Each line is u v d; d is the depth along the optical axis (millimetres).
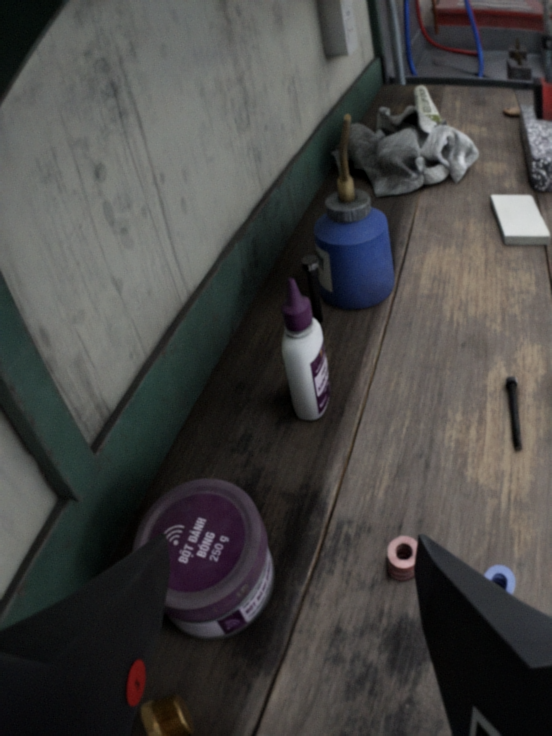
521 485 330
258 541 292
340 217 470
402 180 660
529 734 59
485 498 331
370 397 423
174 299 428
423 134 702
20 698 55
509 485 333
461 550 309
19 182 259
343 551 330
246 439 419
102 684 79
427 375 426
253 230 539
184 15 383
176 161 407
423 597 109
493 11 1673
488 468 347
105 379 354
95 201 324
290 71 609
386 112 747
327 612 301
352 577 315
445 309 481
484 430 372
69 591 313
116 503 362
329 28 695
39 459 289
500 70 1510
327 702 259
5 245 256
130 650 92
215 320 481
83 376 332
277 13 554
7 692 52
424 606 107
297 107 642
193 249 448
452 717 87
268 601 314
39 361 267
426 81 1157
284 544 343
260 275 565
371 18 980
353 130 710
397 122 728
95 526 340
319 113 724
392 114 925
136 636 95
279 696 267
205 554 294
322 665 276
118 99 328
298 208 655
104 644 81
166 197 401
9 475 272
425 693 249
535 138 639
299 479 380
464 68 1564
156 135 377
